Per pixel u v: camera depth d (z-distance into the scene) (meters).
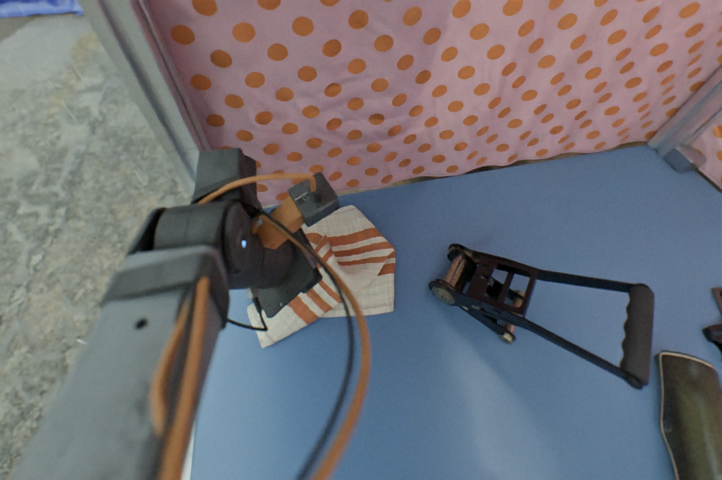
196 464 0.372
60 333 1.133
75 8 2.821
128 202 1.501
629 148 0.711
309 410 0.405
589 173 0.663
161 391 0.142
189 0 0.338
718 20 0.498
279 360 0.441
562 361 0.441
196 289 0.185
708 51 0.557
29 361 1.080
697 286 0.510
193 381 0.139
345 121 0.502
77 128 1.845
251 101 0.434
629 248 0.552
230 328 0.468
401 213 0.598
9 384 1.036
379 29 0.400
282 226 0.313
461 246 0.507
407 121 0.530
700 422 0.368
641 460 0.375
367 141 0.540
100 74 2.213
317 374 0.431
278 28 0.377
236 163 0.337
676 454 0.364
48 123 1.878
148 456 0.129
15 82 2.143
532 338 0.460
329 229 0.574
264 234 0.347
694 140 0.669
